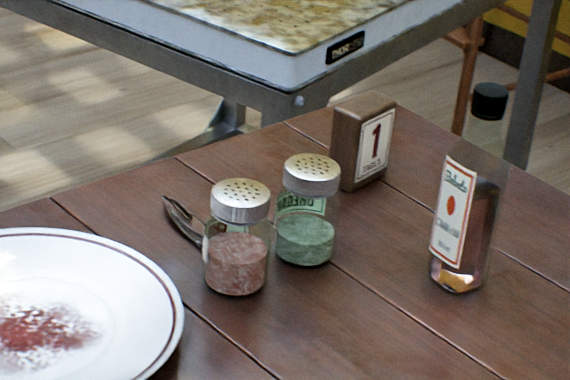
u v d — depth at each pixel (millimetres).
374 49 1691
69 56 3351
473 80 3441
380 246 1216
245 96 1598
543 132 3188
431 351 1072
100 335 1042
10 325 1042
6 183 2727
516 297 1157
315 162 1151
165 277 1096
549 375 1056
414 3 1751
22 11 1801
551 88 3439
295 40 1555
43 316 1058
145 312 1061
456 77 3449
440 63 3526
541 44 2264
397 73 3438
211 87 1629
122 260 1121
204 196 1272
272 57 1545
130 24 1675
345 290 1143
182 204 1254
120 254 1127
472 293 1157
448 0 1842
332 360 1049
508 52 3541
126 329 1046
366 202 1290
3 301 1072
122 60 3356
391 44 1742
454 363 1060
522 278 1187
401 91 3335
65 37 3459
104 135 2965
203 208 1251
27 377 985
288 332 1078
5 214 1208
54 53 3358
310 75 1578
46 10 1769
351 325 1096
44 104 3083
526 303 1150
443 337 1092
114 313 1068
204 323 1079
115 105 3112
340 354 1057
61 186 2736
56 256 1126
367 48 1681
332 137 1289
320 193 1129
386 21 1699
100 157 2868
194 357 1036
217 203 1079
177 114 3098
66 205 1233
